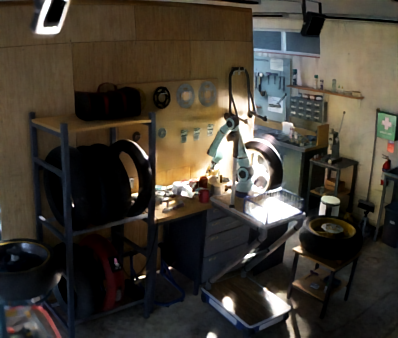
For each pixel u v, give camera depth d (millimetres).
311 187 5093
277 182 3859
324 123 5235
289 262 4173
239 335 3214
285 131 5798
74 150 3179
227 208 3307
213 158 3751
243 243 3951
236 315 3261
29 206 3688
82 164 3089
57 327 3642
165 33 3772
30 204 3687
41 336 2228
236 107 4281
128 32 3639
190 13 3822
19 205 3654
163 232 4238
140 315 3692
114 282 3328
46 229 3796
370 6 2478
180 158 4123
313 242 3157
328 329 3014
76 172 3060
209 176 4317
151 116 3171
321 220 3454
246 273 4112
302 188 5164
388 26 3924
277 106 5389
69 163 3019
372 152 4525
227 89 4182
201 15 3871
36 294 2768
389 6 2245
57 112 3581
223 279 3821
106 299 3404
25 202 3667
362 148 4674
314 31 2768
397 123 4036
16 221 3678
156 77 3840
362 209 4774
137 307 3815
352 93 4569
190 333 3353
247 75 4185
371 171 4532
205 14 3886
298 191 5202
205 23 3908
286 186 5387
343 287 3264
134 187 4023
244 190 3418
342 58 4729
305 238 3255
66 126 2947
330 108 5090
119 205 3220
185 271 4035
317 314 3243
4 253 3174
